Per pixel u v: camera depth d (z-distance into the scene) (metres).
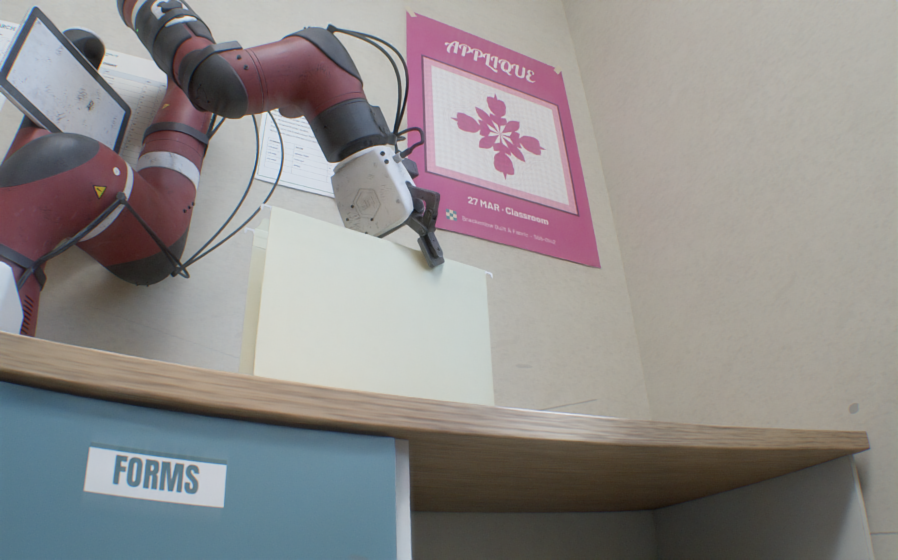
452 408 0.540
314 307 0.667
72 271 0.900
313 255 0.694
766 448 0.716
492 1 1.810
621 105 1.639
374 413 0.504
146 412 0.430
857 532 0.801
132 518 0.391
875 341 0.899
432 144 1.394
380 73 1.430
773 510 0.949
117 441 0.411
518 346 1.247
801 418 0.995
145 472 0.410
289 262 0.673
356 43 1.441
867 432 0.875
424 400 0.531
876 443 0.855
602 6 1.800
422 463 0.636
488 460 0.636
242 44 1.276
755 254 1.164
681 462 0.730
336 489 0.472
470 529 1.000
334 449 0.486
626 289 1.482
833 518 0.845
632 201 1.530
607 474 0.760
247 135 1.176
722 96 1.314
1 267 0.435
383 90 1.408
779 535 0.924
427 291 0.767
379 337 0.698
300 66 0.765
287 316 0.644
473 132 1.478
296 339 0.639
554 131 1.634
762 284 1.135
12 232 0.665
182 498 0.414
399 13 1.572
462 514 1.007
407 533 0.498
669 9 1.522
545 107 1.666
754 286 1.152
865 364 0.907
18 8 1.050
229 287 1.018
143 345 0.906
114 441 0.410
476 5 1.758
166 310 0.948
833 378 0.956
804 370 1.012
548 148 1.586
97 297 0.902
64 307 0.870
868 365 0.901
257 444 0.459
